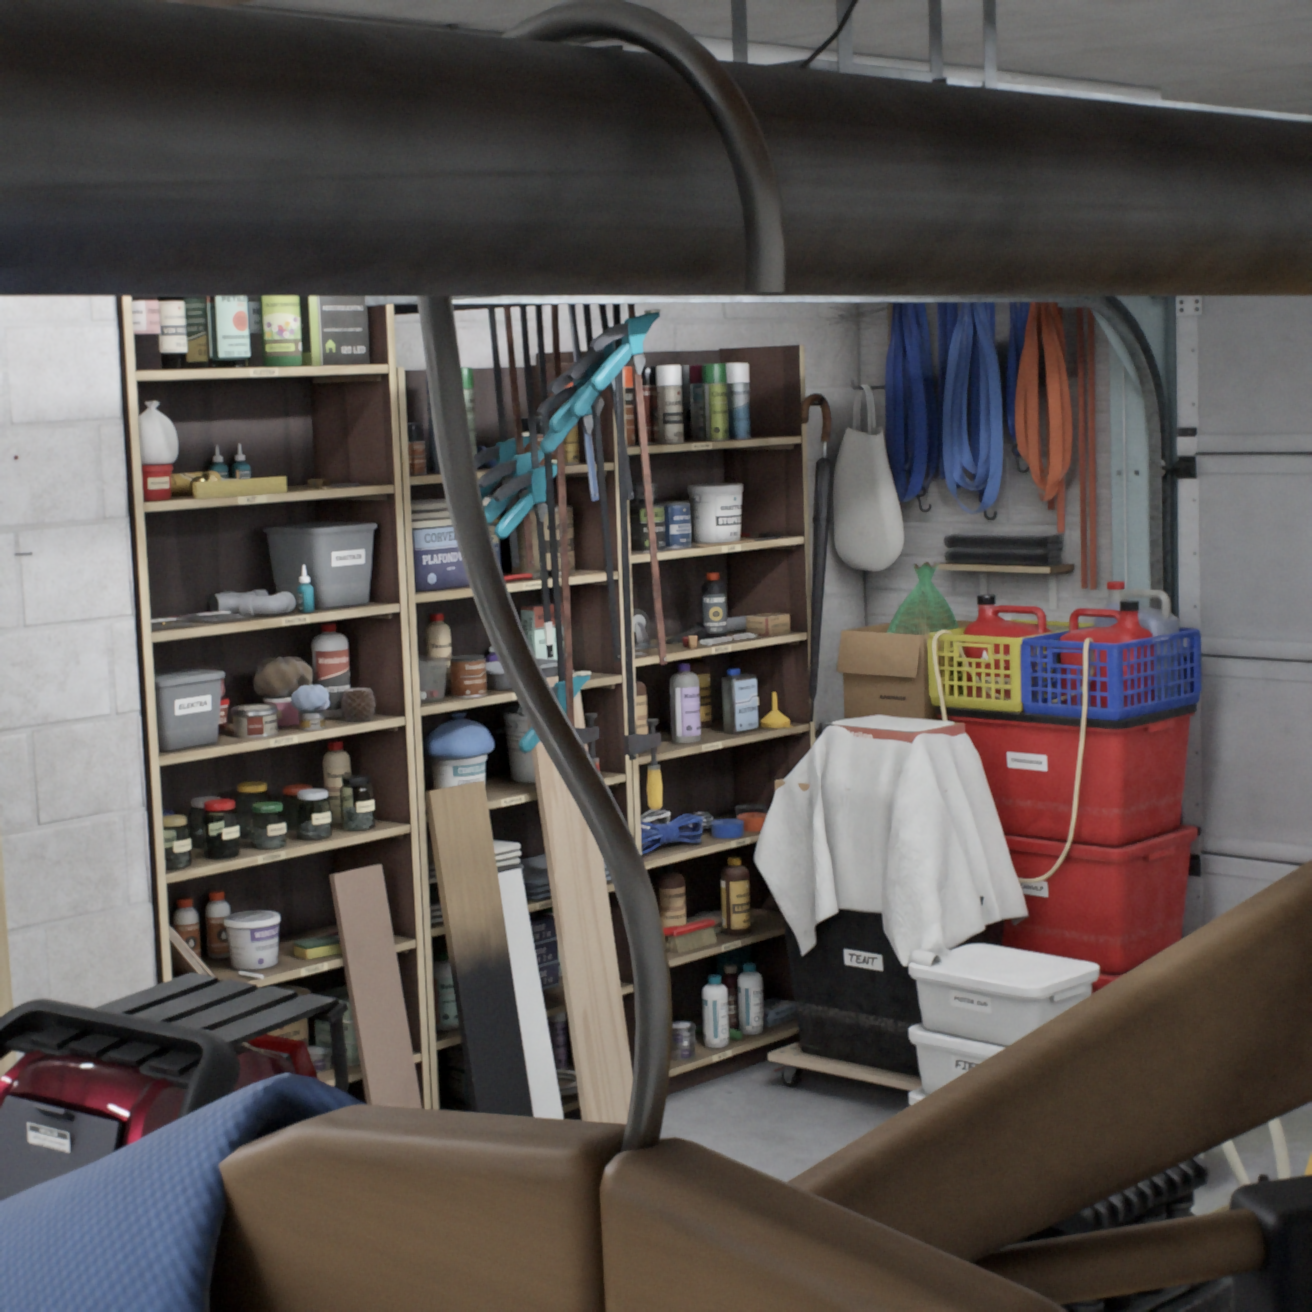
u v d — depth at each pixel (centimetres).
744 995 654.7
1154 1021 44.2
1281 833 629.1
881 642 647.4
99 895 496.7
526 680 25.9
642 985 25.2
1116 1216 336.7
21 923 483.6
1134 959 611.6
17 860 482.2
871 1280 23.1
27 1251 32.3
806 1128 597.8
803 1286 23.4
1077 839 610.6
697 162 24.0
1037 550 667.9
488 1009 565.4
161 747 511.9
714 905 678.3
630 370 607.5
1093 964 561.8
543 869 603.5
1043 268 29.1
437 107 21.6
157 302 509.6
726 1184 24.8
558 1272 25.9
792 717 663.7
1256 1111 44.9
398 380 547.2
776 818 620.1
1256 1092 44.9
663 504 625.4
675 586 659.5
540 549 535.0
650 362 647.7
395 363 546.3
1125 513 643.5
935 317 693.2
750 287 23.0
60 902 490.0
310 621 533.1
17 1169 227.4
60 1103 228.0
